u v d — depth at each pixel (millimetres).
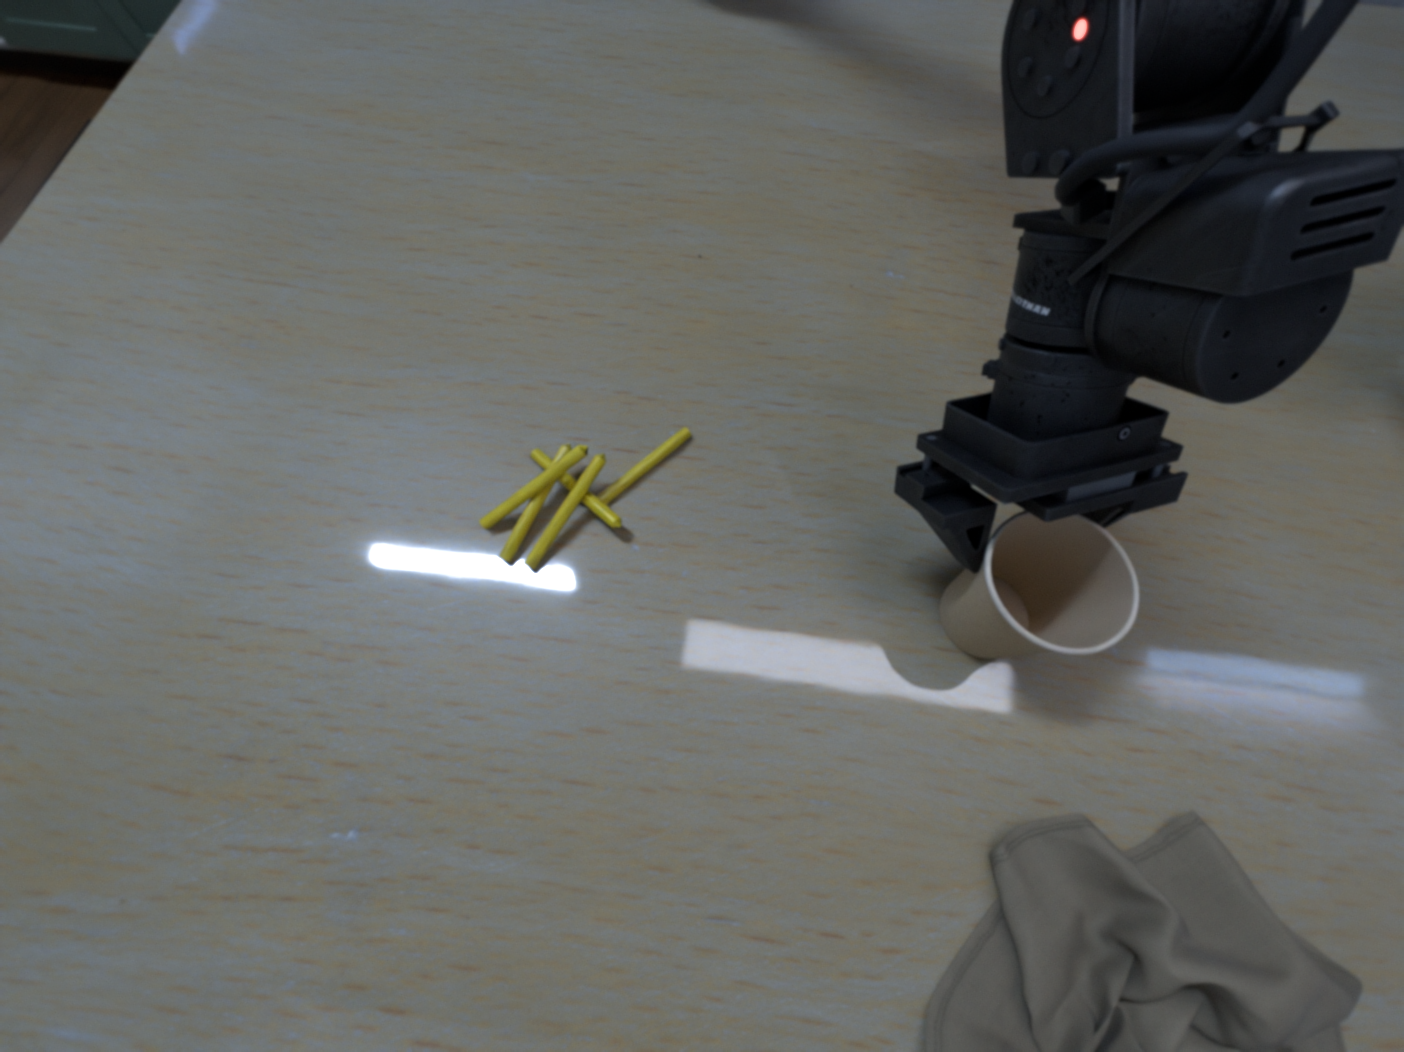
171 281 483
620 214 518
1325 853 350
